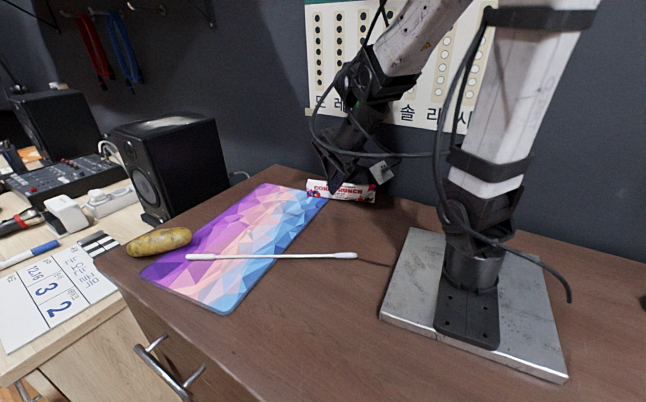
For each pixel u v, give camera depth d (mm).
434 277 409
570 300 347
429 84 514
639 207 432
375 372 315
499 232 370
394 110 570
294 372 318
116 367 606
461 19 447
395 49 373
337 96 625
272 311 387
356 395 296
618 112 399
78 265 638
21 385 650
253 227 546
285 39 635
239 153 907
